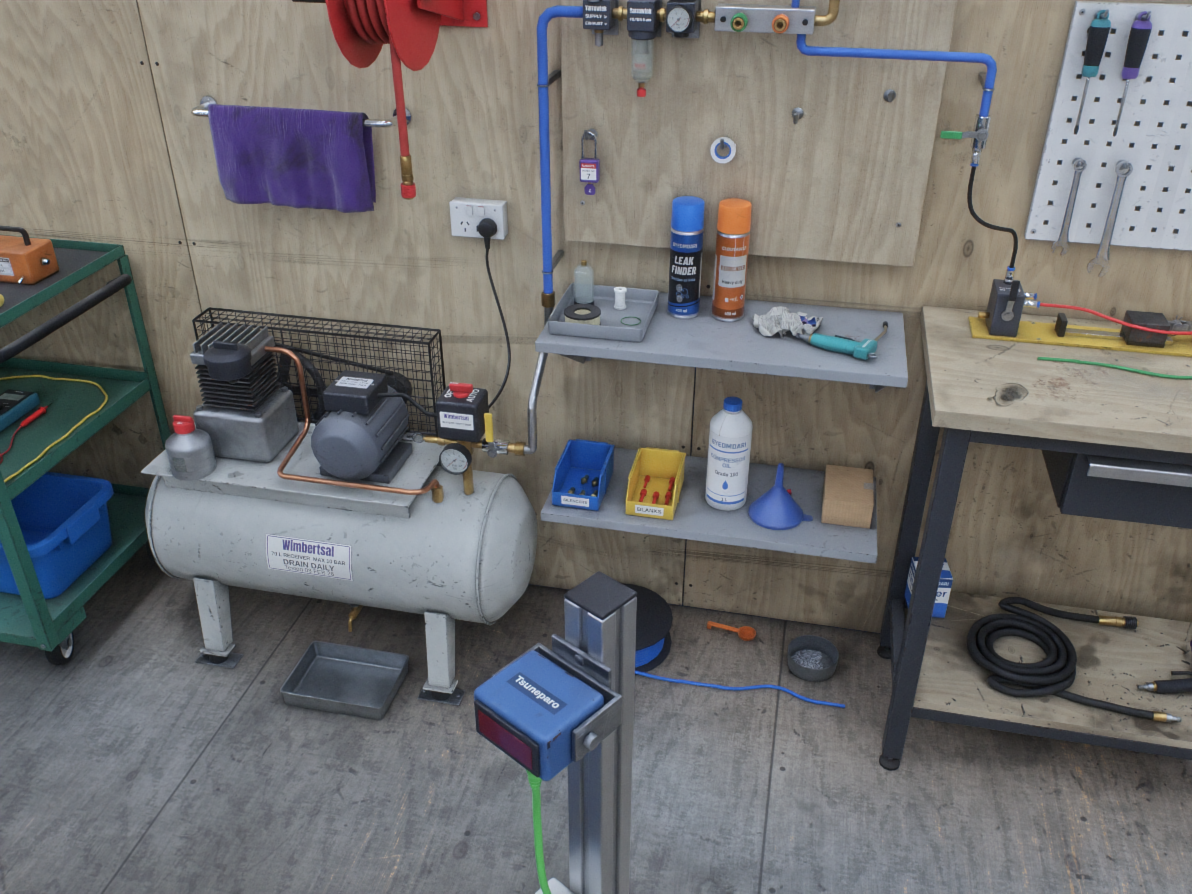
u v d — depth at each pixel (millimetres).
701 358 1956
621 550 2603
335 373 2521
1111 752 2248
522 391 2432
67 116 2328
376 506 2234
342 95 2165
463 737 2283
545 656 820
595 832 888
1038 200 1953
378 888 1959
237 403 2251
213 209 2366
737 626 2599
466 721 2324
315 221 2326
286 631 2581
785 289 2169
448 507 2232
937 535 1895
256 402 2254
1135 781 2180
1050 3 1806
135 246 2462
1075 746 2263
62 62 2264
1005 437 1770
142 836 2059
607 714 767
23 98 2329
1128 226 1942
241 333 2242
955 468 1820
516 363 2398
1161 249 1970
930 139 1904
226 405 2265
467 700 2379
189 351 2582
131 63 2231
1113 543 2300
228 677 2442
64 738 2279
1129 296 2026
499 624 2605
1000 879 1978
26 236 2235
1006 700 2105
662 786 2168
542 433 2479
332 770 2203
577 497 2213
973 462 2275
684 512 2220
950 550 2399
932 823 2088
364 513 2250
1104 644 2249
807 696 2391
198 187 2346
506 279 2296
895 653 2250
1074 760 2229
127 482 2852
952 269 2074
